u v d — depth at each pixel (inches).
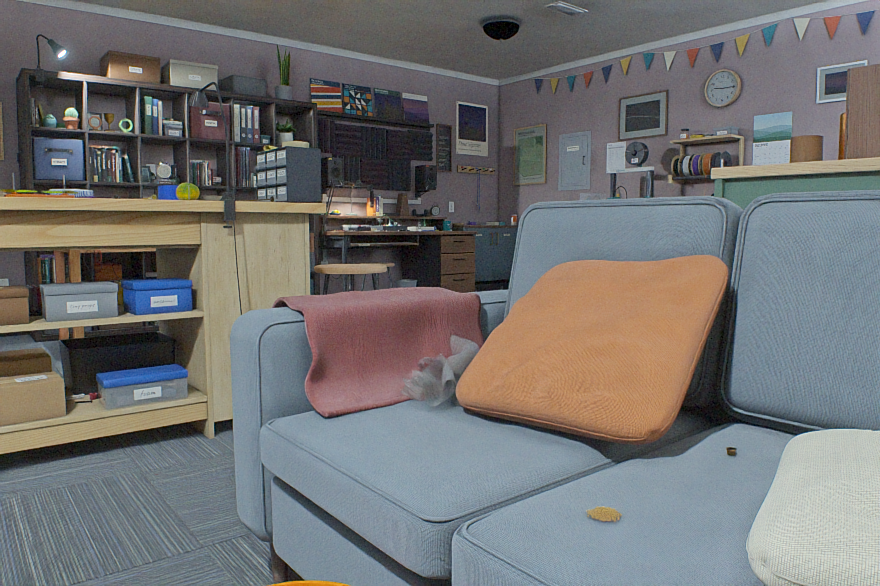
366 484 35.00
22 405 76.80
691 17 195.44
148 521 64.95
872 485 20.76
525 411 41.28
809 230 39.52
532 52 238.12
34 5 174.05
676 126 219.43
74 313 80.19
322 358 47.92
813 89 183.62
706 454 36.88
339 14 195.42
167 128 185.78
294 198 95.36
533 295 48.64
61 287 78.94
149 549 59.16
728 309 44.21
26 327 75.84
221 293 90.82
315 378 47.36
